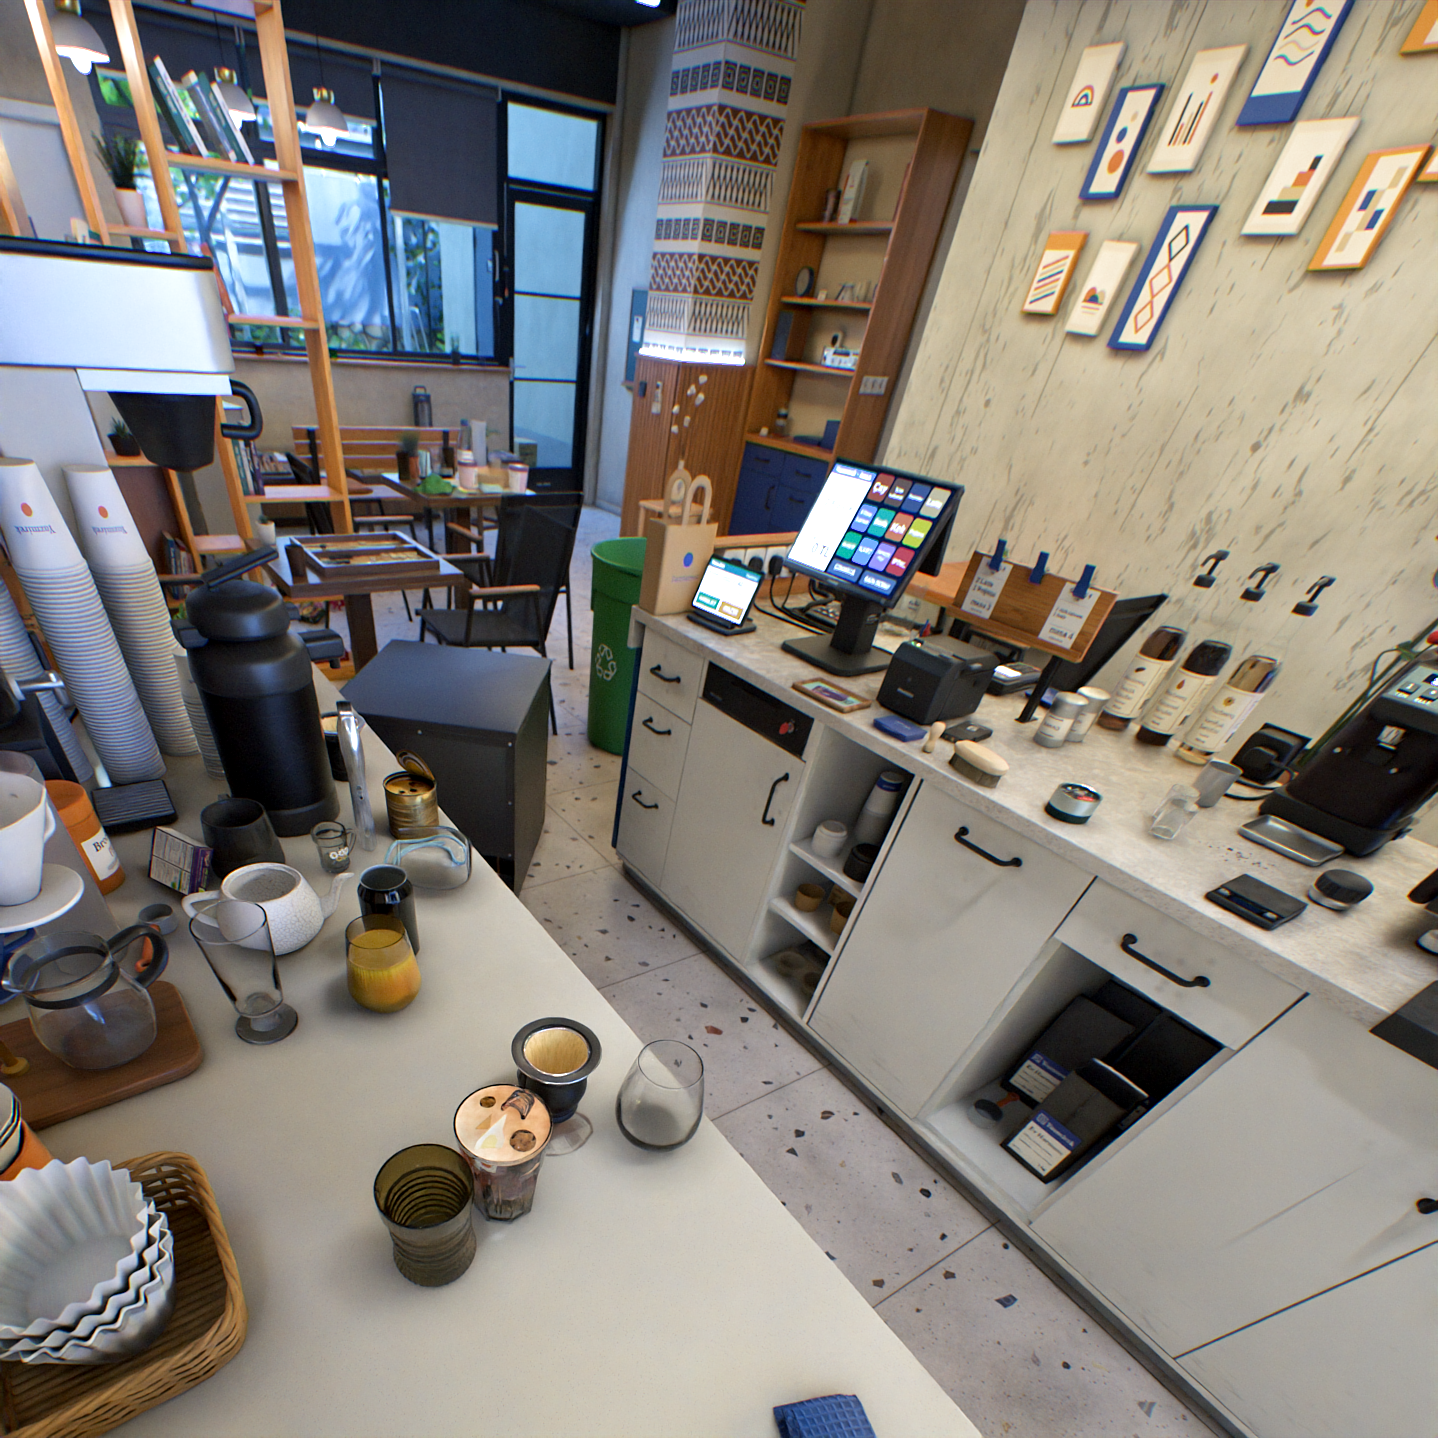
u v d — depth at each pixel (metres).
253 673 0.892
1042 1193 1.654
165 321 0.945
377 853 1.055
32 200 4.545
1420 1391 1.091
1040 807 1.311
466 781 2.105
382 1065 0.771
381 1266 0.614
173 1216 0.627
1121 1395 1.461
